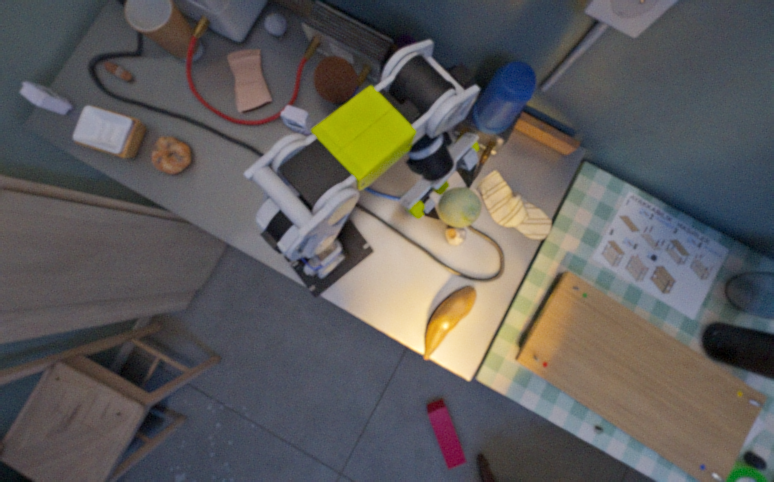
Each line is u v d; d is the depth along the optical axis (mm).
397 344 1379
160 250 1069
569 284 610
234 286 1398
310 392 1358
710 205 624
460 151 404
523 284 656
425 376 1367
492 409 1356
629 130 549
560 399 634
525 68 446
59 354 962
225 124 641
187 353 1370
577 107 562
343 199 222
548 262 659
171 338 1375
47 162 726
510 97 451
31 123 638
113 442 917
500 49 529
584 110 560
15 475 1120
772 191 512
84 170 811
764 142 439
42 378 946
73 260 820
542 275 656
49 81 656
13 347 874
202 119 641
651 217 669
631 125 536
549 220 624
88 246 838
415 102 257
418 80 250
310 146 235
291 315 1388
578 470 1336
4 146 641
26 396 995
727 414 590
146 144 636
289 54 656
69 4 624
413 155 364
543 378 594
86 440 917
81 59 652
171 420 1343
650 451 625
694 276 658
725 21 333
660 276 657
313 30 579
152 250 1038
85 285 884
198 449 1333
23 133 659
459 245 621
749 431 587
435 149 354
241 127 640
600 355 598
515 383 636
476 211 437
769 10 307
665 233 666
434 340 564
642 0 325
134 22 556
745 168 497
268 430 1343
